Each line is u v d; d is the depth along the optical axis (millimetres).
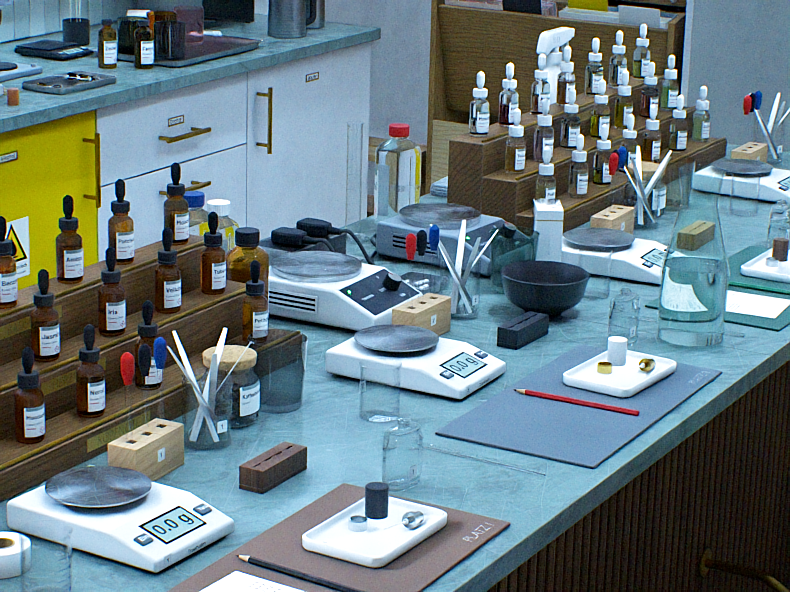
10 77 4580
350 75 5418
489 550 2106
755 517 3849
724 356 2760
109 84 4563
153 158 4703
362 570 2039
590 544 3147
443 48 5755
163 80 4636
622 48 3863
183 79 4703
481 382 2591
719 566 3598
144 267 2581
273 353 2635
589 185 3572
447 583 2024
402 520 2136
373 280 2878
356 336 2644
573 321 2899
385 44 6755
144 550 2024
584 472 2328
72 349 2425
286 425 2452
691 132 3997
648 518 3343
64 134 4402
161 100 4692
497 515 2197
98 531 2044
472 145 3367
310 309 2830
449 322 2832
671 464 3403
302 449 2298
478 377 2587
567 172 3510
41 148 4342
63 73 4595
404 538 2110
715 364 2725
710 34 5300
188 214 2687
